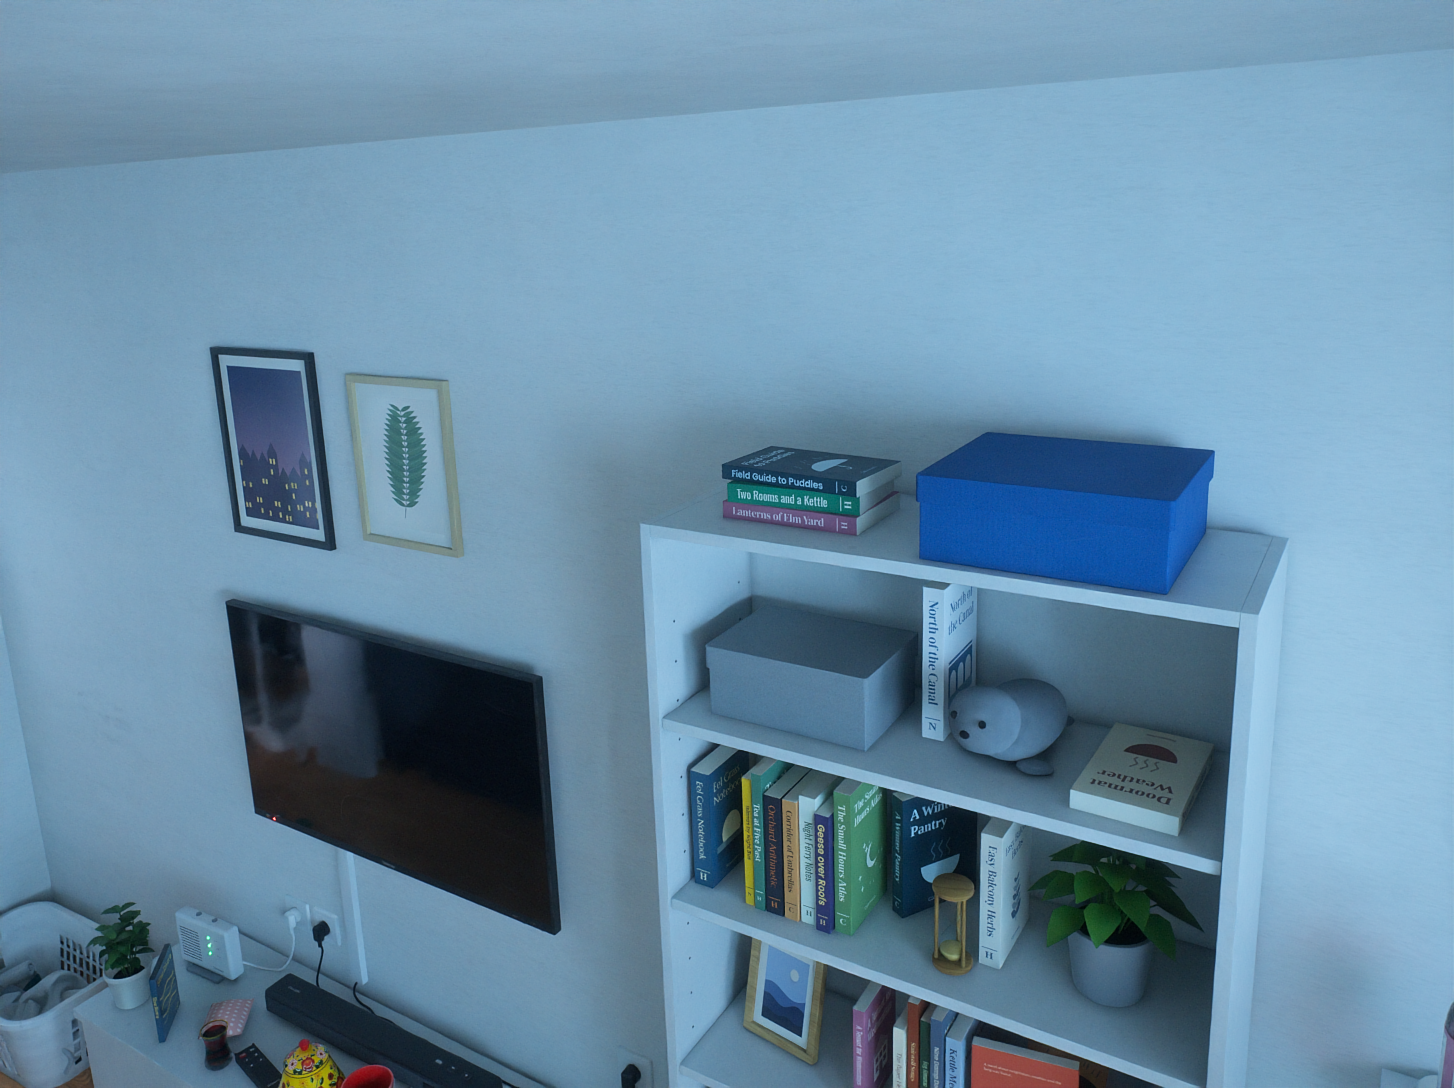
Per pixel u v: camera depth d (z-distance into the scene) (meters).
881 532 1.530
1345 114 1.324
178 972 2.904
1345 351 1.374
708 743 1.808
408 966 2.692
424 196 2.144
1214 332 1.449
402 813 2.478
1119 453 1.451
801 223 1.731
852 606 1.785
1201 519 1.427
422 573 2.371
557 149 1.952
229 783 2.954
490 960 2.519
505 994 2.515
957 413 1.659
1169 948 1.408
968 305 1.616
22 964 3.460
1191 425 1.487
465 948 2.559
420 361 2.242
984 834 1.529
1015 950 1.598
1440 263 1.304
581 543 2.112
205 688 2.920
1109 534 1.279
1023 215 1.548
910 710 1.674
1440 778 1.415
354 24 0.770
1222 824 1.349
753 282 1.798
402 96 1.298
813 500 1.551
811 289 1.745
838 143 1.671
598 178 1.918
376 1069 2.431
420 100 1.358
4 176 2.929
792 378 1.796
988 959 1.566
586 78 1.186
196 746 3.004
